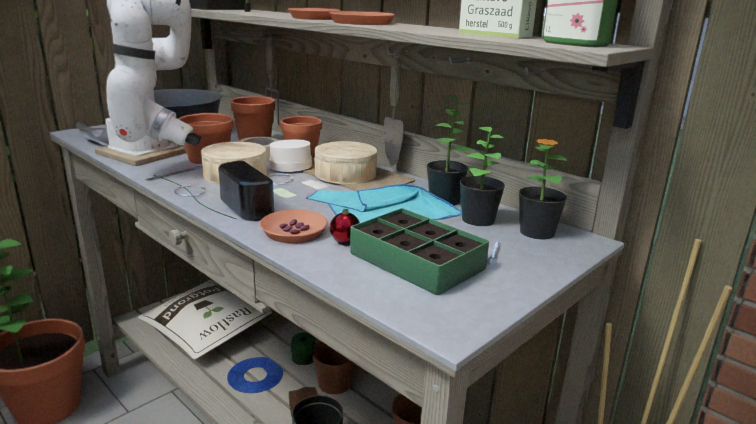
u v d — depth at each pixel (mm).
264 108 1551
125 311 2155
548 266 967
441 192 1203
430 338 757
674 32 980
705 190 1007
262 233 1054
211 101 1798
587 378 1218
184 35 1329
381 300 845
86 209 1757
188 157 1450
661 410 1170
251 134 1575
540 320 946
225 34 1849
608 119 1099
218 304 1898
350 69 1569
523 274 937
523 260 985
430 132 1423
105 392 1906
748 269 989
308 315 978
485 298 860
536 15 1149
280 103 1727
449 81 1343
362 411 1583
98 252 1824
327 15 1346
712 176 994
